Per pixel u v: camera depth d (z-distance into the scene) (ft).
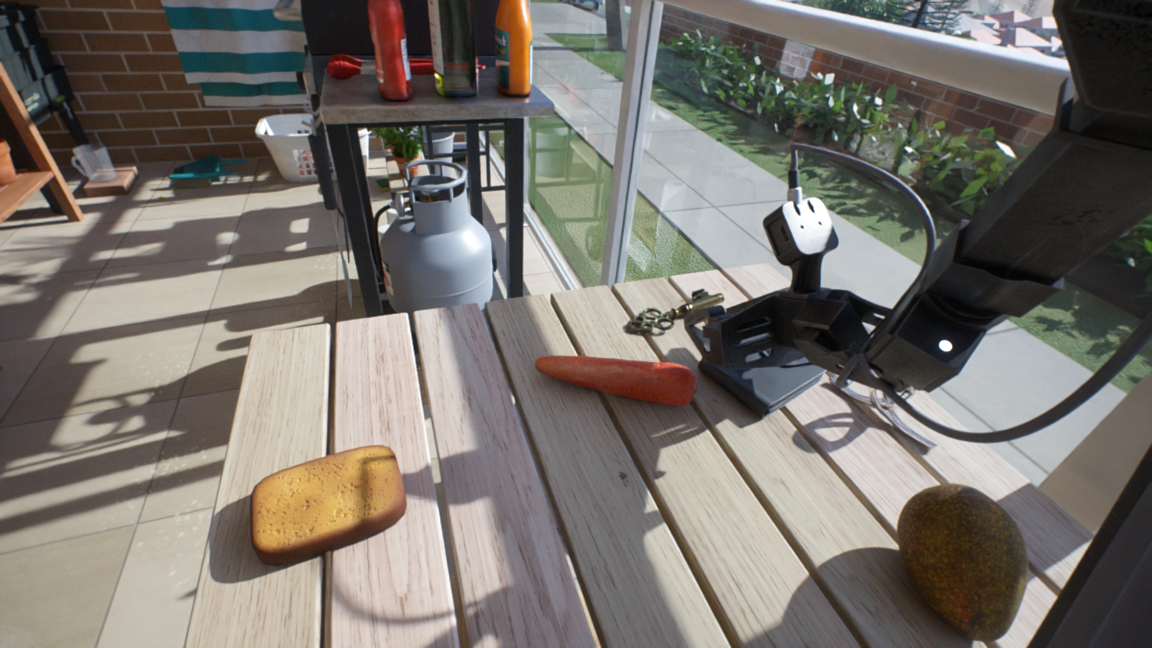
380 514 1.242
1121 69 0.500
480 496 1.368
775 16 2.304
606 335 1.946
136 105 8.386
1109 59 0.498
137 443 4.339
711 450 1.539
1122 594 0.165
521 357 1.817
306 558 1.198
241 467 1.393
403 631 1.099
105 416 4.541
